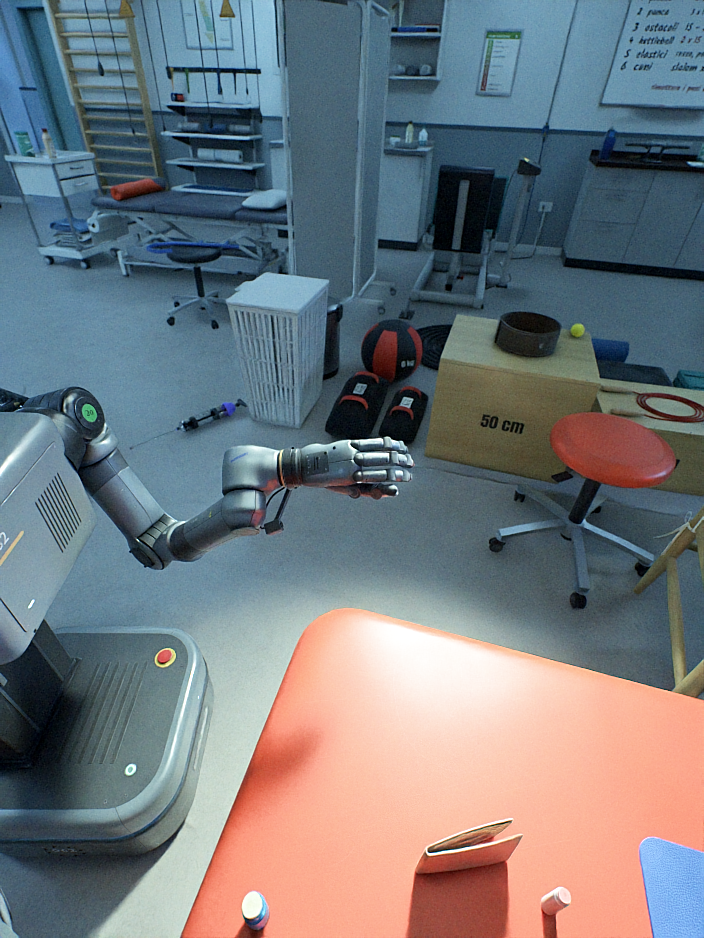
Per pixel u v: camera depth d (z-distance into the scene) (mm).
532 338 1822
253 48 4634
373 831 589
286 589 1567
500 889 549
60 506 701
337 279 3216
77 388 789
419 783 631
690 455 1887
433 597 1558
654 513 1904
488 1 3993
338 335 2643
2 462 596
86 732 975
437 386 1925
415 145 4439
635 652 1422
